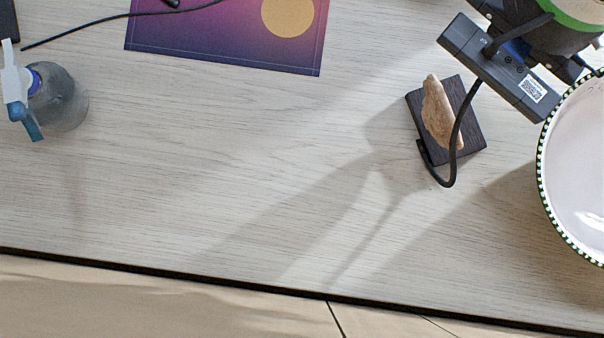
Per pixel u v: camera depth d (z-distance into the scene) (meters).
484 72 0.841
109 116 1.190
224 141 1.187
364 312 1.061
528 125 1.187
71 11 1.203
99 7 1.204
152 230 1.177
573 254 1.172
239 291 1.119
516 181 1.180
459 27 0.842
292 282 1.170
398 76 1.193
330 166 1.183
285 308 0.936
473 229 1.175
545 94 0.839
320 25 1.198
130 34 1.198
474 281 1.169
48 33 1.201
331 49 1.197
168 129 1.189
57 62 1.197
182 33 1.198
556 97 0.839
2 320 0.510
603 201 1.145
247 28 1.198
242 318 0.745
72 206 1.180
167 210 1.179
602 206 1.144
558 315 1.165
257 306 0.907
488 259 1.172
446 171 1.182
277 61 1.194
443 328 0.982
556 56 0.871
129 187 1.182
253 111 1.190
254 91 1.193
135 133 1.188
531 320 1.164
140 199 1.181
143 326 0.582
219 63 1.196
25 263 1.059
